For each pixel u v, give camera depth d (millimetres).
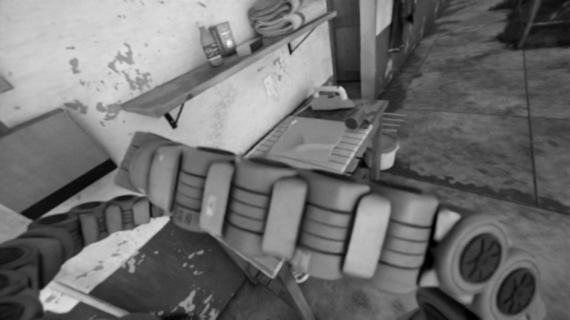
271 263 684
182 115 914
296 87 1501
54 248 390
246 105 1181
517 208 1436
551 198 1430
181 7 817
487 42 3546
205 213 231
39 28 564
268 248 213
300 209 205
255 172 213
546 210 1382
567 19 3442
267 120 1343
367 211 201
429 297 299
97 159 660
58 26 589
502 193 1540
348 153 996
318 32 1559
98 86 682
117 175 312
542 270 1160
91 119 687
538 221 1345
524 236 1303
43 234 400
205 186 230
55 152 578
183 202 244
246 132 1227
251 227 216
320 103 1356
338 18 3241
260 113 1280
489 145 1901
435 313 299
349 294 1304
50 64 593
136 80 757
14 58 544
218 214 226
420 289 318
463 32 4174
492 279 226
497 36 3627
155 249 956
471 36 3917
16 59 547
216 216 226
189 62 887
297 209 206
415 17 3739
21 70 557
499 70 2799
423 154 2019
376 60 2670
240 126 1181
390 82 3334
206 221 231
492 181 1631
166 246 995
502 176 1642
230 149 1163
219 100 1040
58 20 586
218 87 1019
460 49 3607
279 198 207
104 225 534
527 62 2774
